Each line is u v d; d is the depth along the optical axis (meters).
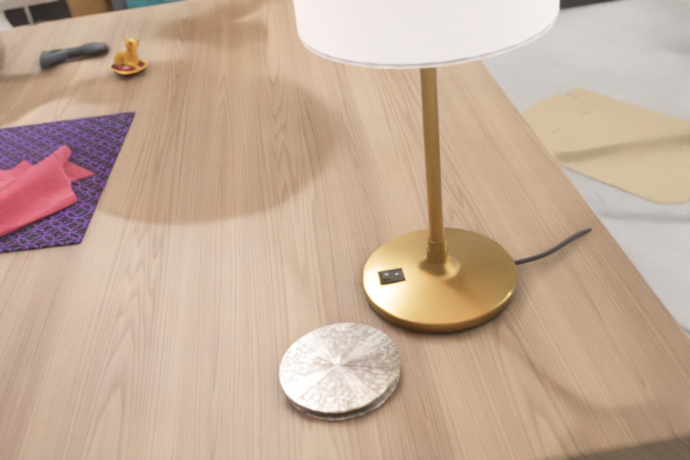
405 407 0.597
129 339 0.705
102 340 0.708
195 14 1.519
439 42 0.480
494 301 0.667
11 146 1.087
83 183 0.968
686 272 1.772
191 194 0.917
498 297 0.671
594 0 3.318
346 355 0.640
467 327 0.657
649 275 1.778
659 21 3.077
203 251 0.812
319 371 0.628
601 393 0.585
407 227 0.804
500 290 0.678
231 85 1.188
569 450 0.545
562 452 0.544
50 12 3.466
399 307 0.675
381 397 0.604
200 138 1.043
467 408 0.588
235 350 0.675
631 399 0.577
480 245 0.736
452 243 0.742
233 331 0.697
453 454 0.554
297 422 0.597
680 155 2.197
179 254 0.812
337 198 0.870
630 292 0.678
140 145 1.047
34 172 0.936
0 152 1.074
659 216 1.968
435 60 0.487
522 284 0.704
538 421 0.570
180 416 0.617
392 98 1.078
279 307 0.718
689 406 0.565
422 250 0.736
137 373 0.665
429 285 0.690
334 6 0.492
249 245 0.811
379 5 0.473
